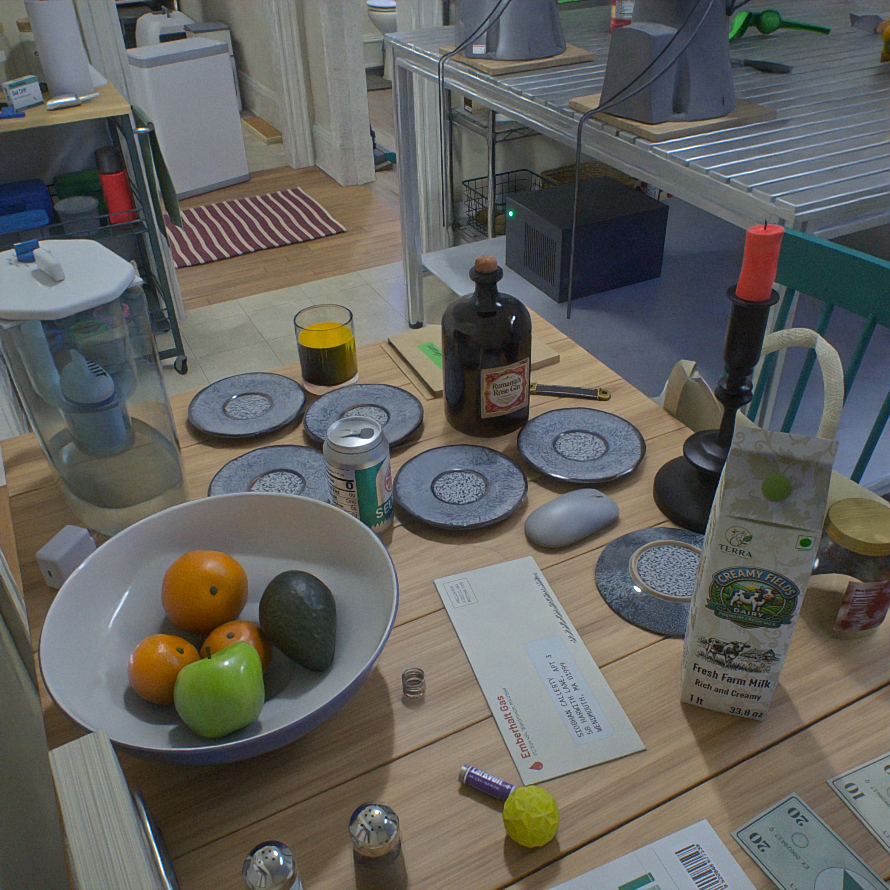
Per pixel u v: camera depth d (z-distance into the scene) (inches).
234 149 158.27
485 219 124.85
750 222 54.08
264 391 45.00
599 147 66.57
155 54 143.68
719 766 27.10
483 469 39.05
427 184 123.61
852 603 29.83
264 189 158.89
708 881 24.16
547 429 41.34
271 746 24.73
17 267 34.25
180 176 153.45
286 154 169.40
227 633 29.22
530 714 28.78
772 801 26.10
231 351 110.19
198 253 134.94
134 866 19.80
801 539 23.62
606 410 43.45
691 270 103.86
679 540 34.80
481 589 33.51
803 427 76.94
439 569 34.59
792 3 101.91
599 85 73.77
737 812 25.85
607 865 24.61
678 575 33.20
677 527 36.20
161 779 27.31
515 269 104.53
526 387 40.68
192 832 25.84
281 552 32.90
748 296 31.53
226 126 155.35
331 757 27.78
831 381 43.66
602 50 84.30
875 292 45.17
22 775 39.98
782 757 27.30
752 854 24.76
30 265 34.37
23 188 95.24
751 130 61.96
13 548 81.00
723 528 24.28
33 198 95.07
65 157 101.29
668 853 24.84
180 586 29.44
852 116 64.46
